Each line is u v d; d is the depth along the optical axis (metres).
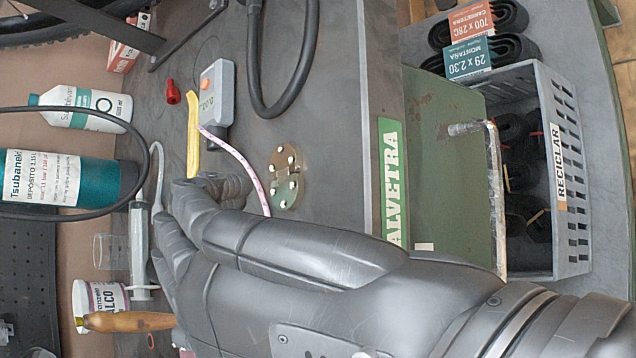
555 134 0.698
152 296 0.569
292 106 0.363
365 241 0.133
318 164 0.331
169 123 0.570
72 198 0.582
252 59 0.399
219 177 0.200
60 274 0.708
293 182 0.342
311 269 0.130
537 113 0.822
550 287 0.808
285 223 0.141
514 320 0.103
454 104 0.379
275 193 0.361
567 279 0.783
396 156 0.311
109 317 0.406
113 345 0.744
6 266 0.632
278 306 0.133
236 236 0.139
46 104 0.633
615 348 0.081
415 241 0.324
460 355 0.101
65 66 0.756
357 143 0.303
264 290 0.136
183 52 0.568
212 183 0.194
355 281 0.126
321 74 0.339
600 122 0.762
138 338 0.613
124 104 0.705
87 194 0.592
